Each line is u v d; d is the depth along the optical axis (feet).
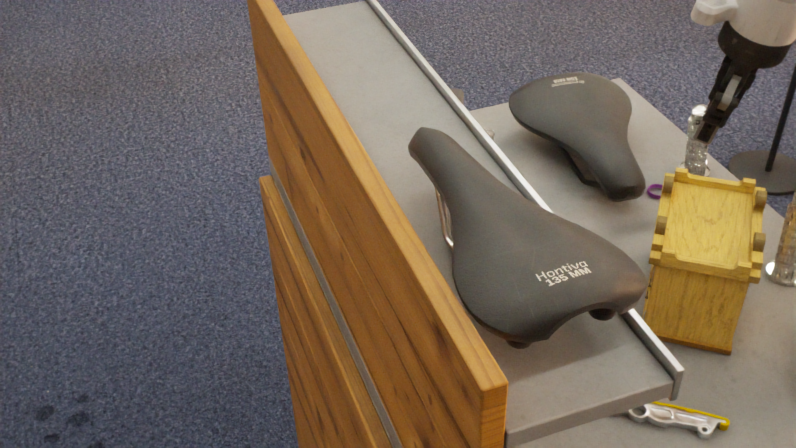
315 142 2.876
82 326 6.688
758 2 3.079
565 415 1.988
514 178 2.658
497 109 4.233
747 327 3.078
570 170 3.829
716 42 9.863
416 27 10.378
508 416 1.985
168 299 6.890
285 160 3.553
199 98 9.255
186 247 7.374
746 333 3.056
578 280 1.986
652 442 2.715
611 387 2.043
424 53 9.880
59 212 7.797
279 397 6.094
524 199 2.285
